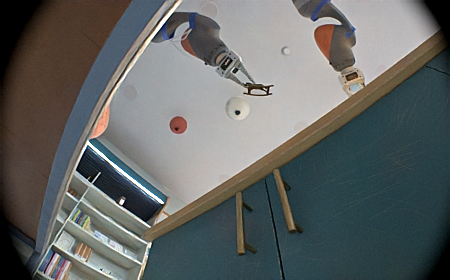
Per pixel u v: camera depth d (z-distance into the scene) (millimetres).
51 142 242
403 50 2070
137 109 2565
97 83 175
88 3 154
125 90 2417
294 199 348
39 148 248
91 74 170
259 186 440
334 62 705
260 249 320
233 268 326
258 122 2679
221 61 697
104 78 173
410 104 285
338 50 673
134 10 143
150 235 592
